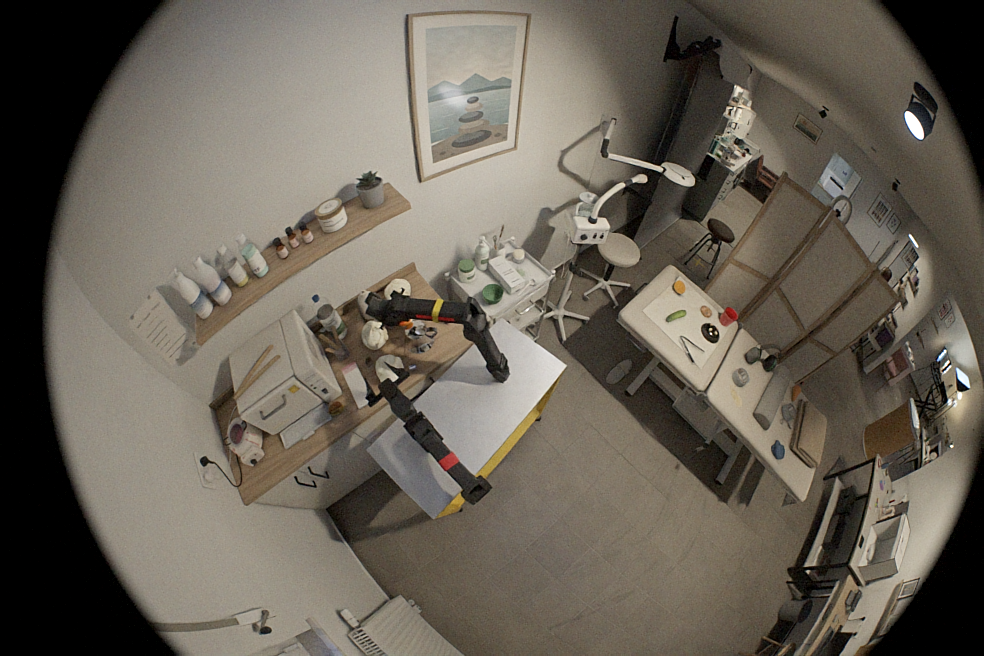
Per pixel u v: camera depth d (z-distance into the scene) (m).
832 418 2.028
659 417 2.028
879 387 2.295
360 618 0.771
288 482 0.897
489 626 1.152
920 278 1.365
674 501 1.673
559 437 1.908
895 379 2.098
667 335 1.589
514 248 1.701
